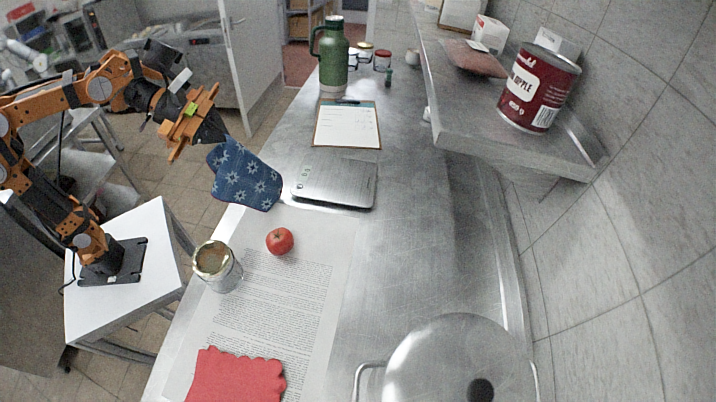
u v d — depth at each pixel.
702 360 0.092
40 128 0.765
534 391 0.232
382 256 0.572
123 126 2.456
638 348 0.179
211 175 1.958
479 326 0.293
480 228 0.628
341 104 0.974
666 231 0.178
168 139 0.392
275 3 2.197
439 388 0.241
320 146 0.805
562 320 0.336
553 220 0.419
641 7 0.184
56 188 0.350
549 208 0.437
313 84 1.094
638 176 0.231
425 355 0.270
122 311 0.451
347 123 0.889
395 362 0.268
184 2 2.127
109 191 1.531
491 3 0.756
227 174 0.513
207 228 1.640
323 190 0.667
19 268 0.679
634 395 0.157
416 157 0.794
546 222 0.441
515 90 0.329
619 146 0.267
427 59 0.510
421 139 0.858
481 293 0.515
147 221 0.610
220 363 0.396
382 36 2.226
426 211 0.658
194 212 1.719
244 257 0.555
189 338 0.430
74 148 2.217
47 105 0.247
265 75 2.297
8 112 0.201
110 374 0.971
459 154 0.818
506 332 0.286
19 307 0.658
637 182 0.232
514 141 0.326
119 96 0.366
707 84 0.113
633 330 0.195
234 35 1.601
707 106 0.118
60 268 0.916
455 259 0.570
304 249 0.576
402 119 0.933
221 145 0.491
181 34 1.852
